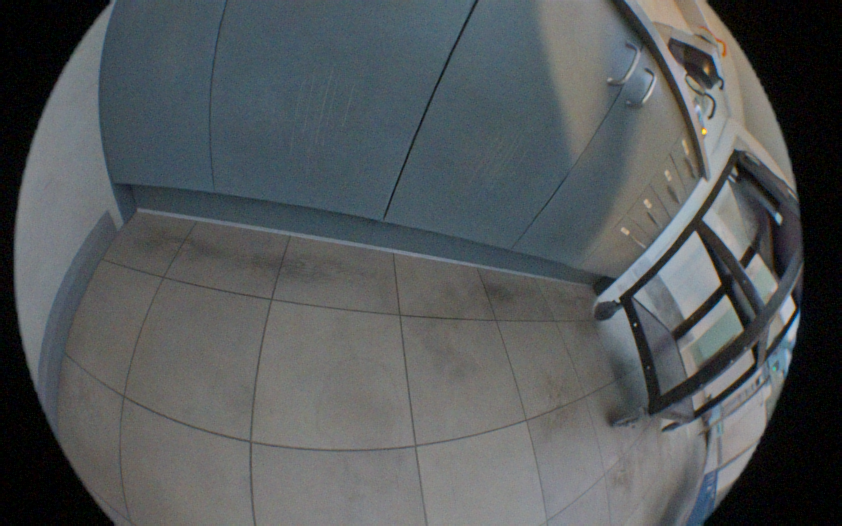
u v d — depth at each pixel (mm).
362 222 622
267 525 177
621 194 543
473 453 389
